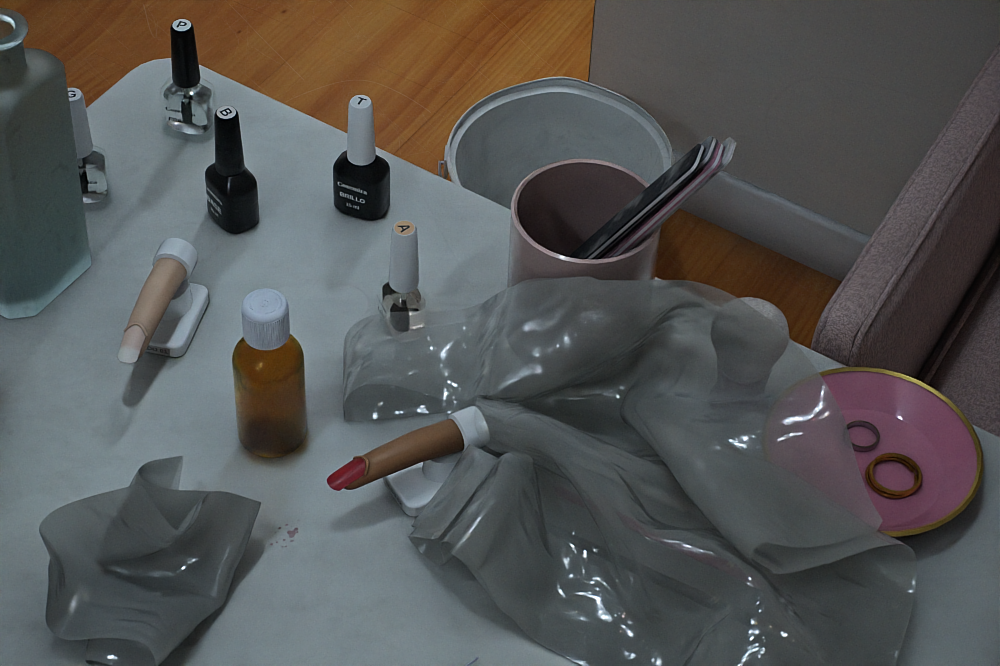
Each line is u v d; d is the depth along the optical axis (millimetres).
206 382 1218
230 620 1111
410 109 2522
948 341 1691
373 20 2627
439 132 2497
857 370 1213
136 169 1331
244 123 1362
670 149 2196
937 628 1123
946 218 1536
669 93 2339
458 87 2550
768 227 2370
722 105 2308
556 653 1105
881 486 1172
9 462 1175
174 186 1322
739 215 2383
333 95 2533
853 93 2200
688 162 1120
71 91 1255
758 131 2303
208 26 2608
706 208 2404
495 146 2279
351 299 1264
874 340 1468
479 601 1125
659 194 1135
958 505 1154
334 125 2499
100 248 1285
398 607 1120
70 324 1244
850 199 2291
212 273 1274
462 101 2534
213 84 1386
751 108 2288
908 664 1108
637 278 1180
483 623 1116
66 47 2574
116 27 2601
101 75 2543
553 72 2574
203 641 1102
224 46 2585
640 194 1165
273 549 1142
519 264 1185
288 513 1159
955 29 2083
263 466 1179
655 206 1152
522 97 2259
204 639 1103
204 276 1273
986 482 1189
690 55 2289
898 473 1185
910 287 1501
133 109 1367
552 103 2275
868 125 2215
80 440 1187
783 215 2347
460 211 1316
